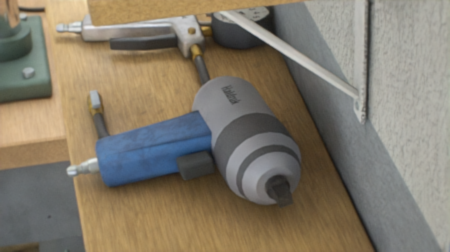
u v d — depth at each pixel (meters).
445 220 0.904
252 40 1.387
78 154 1.240
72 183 1.757
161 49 1.405
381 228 1.083
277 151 1.119
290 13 1.324
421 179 0.950
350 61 1.109
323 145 1.236
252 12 1.408
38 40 1.832
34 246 2.684
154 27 1.411
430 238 0.948
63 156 1.690
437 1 0.851
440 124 0.884
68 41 1.429
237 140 1.133
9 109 1.735
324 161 1.214
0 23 1.766
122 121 1.286
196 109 1.214
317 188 1.178
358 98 1.069
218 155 1.153
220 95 1.195
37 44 1.822
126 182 1.184
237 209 1.156
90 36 1.419
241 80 1.219
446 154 0.880
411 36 0.923
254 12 1.408
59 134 1.678
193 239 1.122
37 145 1.673
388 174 1.039
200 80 1.347
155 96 1.324
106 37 1.420
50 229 1.791
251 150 1.121
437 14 0.855
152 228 1.137
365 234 1.117
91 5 0.893
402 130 0.982
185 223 1.141
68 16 1.480
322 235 1.119
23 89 1.740
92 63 1.386
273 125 1.145
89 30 1.415
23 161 1.682
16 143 1.667
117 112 1.301
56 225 1.789
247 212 1.151
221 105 1.183
